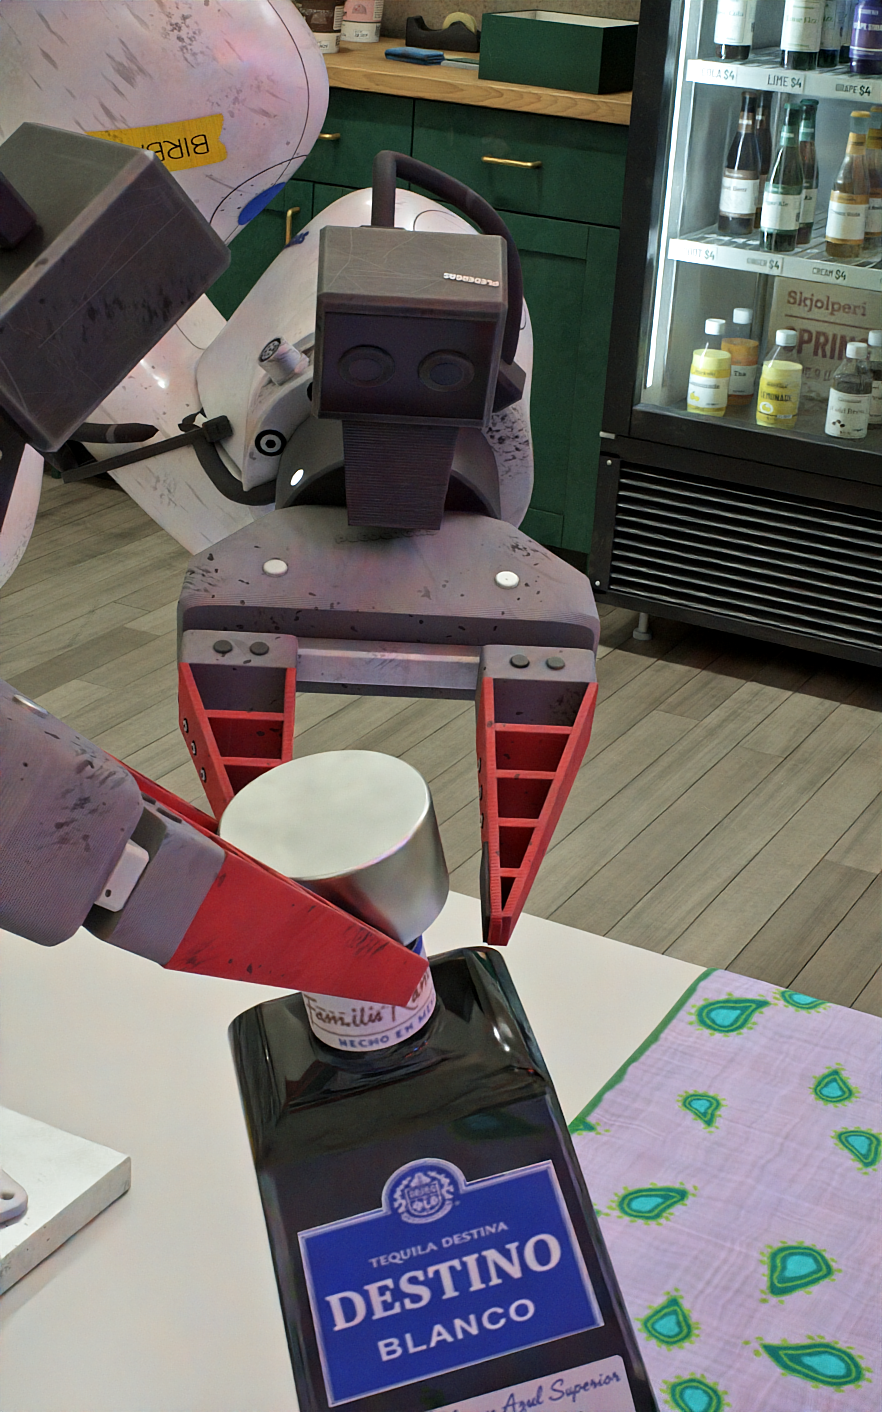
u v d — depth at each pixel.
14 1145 0.869
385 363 0.489
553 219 3.810
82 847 0.311
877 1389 0.787
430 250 0.483
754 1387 0.783
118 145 0.321
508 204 3.840
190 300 0.327
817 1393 0.783
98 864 0.313
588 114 3.693
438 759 3.324
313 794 0.404
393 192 0.517
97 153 0.323
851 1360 0.801
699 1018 1.019
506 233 0.539
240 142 0.593
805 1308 0.827
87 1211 0.846
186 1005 1.008
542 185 3.799
